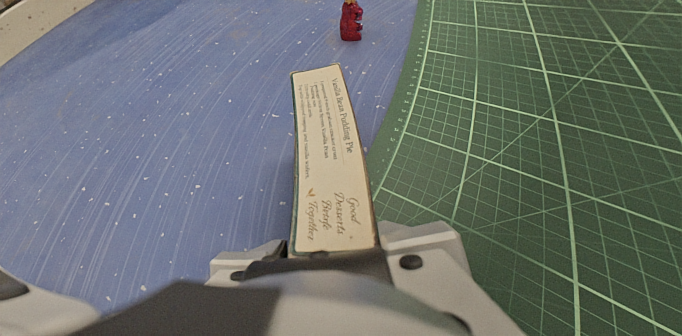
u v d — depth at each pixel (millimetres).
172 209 174
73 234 183
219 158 199
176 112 279
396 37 180
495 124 61
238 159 188
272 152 176
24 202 238
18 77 591
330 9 282
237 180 171
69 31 726
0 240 194
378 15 219
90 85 419
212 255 124
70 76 480
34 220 211
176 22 478
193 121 255
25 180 272
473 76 91
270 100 225
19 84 551
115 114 325
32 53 703
